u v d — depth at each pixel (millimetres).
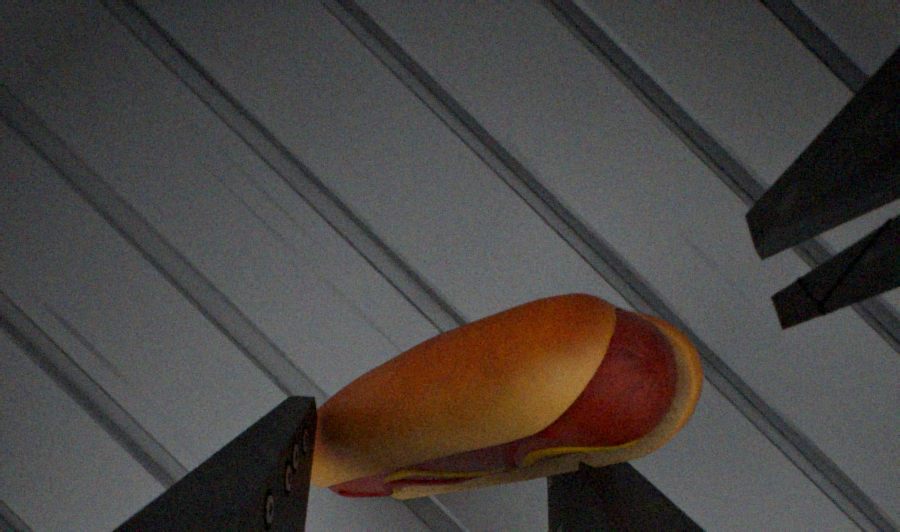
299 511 186
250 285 277
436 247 277
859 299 120
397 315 278
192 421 278
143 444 290
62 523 279
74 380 290
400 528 279
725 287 277
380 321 278
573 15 283
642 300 289
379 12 276
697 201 277
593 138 276
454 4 275
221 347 278
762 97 276
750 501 279
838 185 117
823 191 120
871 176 118
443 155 276
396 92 276
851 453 279
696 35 276
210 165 277
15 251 277
